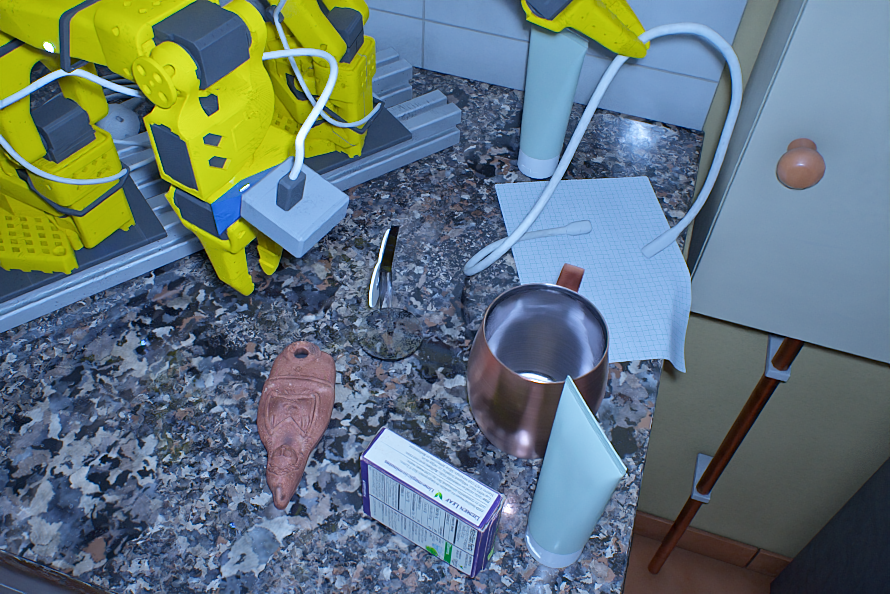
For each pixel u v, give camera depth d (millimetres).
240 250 429
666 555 1343
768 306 768
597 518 448
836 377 1012
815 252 705
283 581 495
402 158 742
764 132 635
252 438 560
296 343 589
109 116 733
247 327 623
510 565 508
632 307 651
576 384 479
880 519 1032
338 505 530
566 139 791
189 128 367
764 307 771
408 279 662
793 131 627
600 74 794
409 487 462
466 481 466
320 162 680
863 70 575
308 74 631
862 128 607
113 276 633
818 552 1215
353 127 637
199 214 416
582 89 813
